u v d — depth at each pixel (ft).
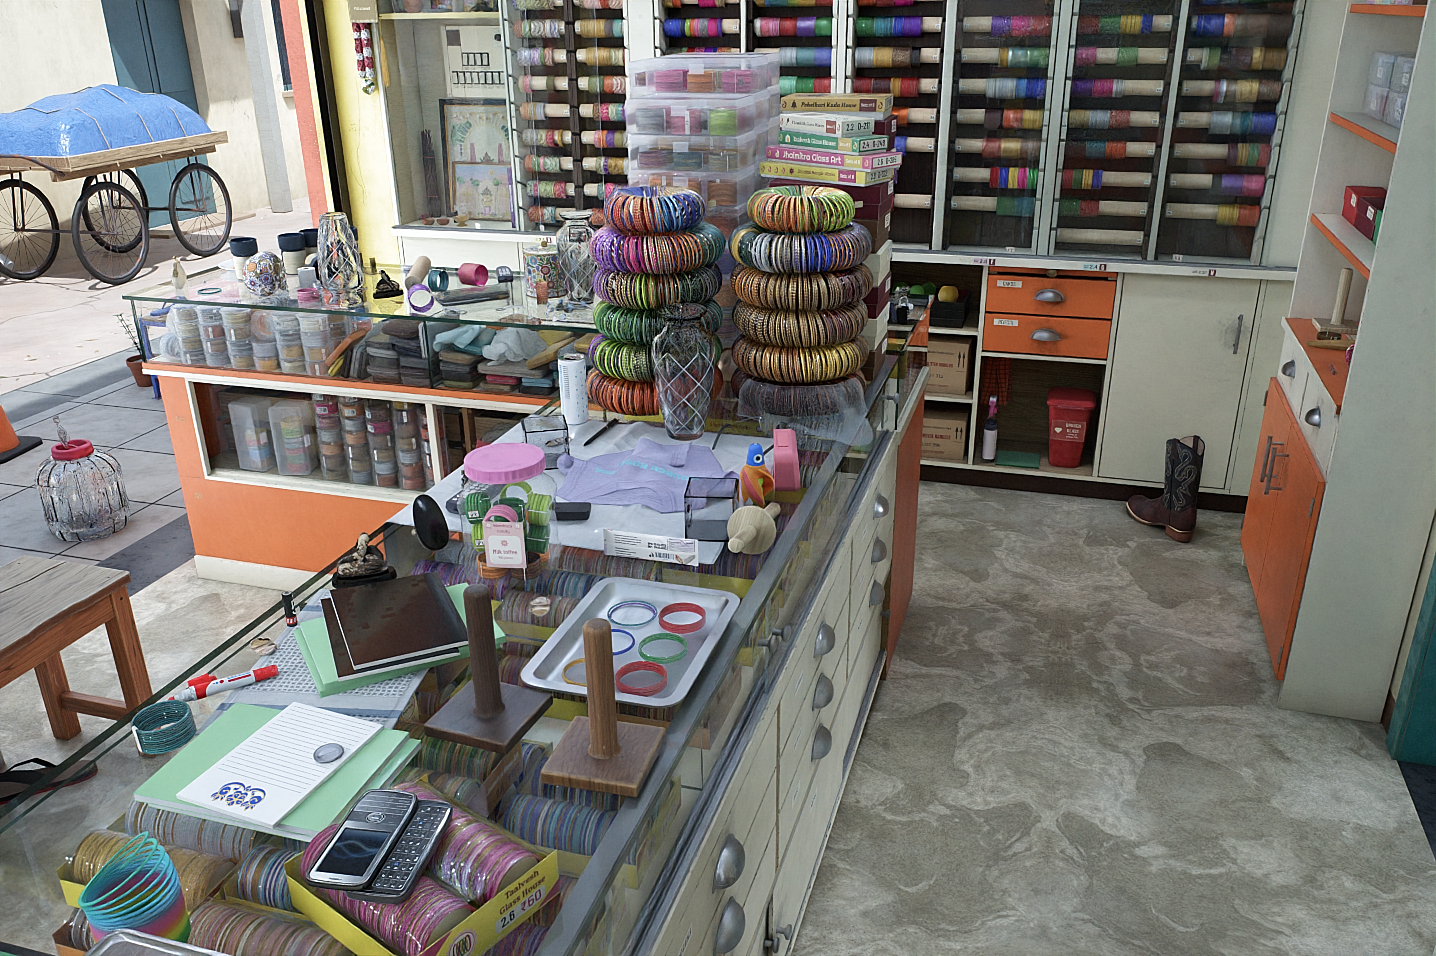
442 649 4.688
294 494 11.526
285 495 11.567
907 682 10.268
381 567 5.435
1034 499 13.975
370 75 14.432
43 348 20.815
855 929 7.545
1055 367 14.434
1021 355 13.470
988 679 10.296
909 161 13.486
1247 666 10.438
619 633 4.957
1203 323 12.730
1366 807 8.604
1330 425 9.029
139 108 25.919
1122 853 8.180
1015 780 8.962
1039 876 7.978
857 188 7.693
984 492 14.193
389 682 4.610
